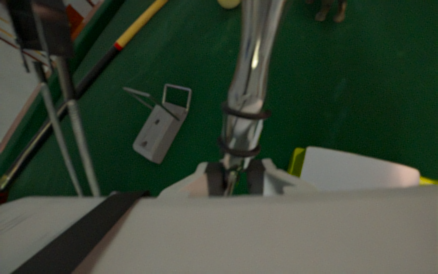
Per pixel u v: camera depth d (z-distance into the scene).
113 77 0.361
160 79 0.289
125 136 0.271
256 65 0.051
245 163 0.073
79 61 0.472
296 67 0.198
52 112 0.143
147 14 0.382
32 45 0.116
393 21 0.171
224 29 0.274
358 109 0.156
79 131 0.104
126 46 0.394
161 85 0.282
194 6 0.340
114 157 0.264
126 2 0.526
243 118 0.057
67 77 0.088
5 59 1.109
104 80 0.374
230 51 0.249
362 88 0.161
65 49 0.083
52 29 0.076
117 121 0.295
